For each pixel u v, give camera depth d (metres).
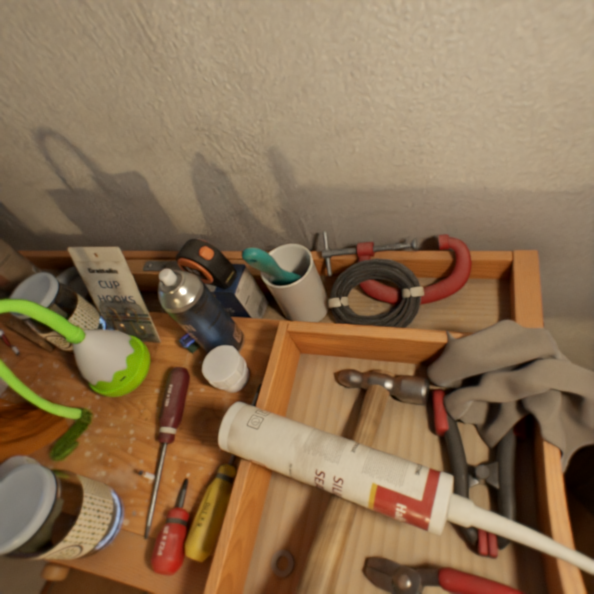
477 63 0.418
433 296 0.602
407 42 0.415
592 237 0.569
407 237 0.649
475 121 0.469
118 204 0.751
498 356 0.422
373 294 0.632
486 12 0.383
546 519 0.362
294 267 0.649
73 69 0.533
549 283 0.664
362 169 0.557
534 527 0.400
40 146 0.670
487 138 0.483
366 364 0.536
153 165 0.647
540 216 0.557
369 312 0.639
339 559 0.371
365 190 0.588
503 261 0.577
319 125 0.516
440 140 0.497
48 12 0.483
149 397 0.611
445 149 0.506
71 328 0.536
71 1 0.466
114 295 0.630
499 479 0.409
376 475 0.367
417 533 0.422
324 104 0.492
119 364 0.577
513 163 0.501
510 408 0.420
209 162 0.613
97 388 0.596
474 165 0.515
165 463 0.548
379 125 0.497
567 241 0.583
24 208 0.830
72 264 0.878
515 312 0.529
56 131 0.629
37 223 0.867
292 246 0.609
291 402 0.536
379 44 0.422
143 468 0.553
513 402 0.422
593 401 0.384
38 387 0.681
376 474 0.368
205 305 0.521
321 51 0.443
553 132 0.460
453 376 0.453
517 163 0.500
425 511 0.348
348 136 0.519
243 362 0.561
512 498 0.397
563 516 0.348
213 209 0.697
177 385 0.575
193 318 0.520
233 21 0.440
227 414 0.429
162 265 0.729
